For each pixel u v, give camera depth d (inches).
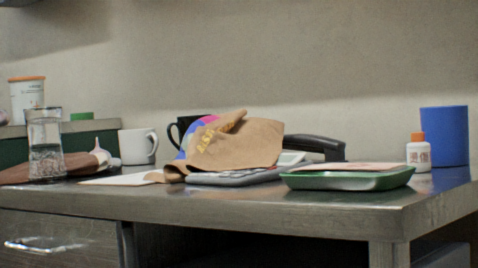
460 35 45.94
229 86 59.86
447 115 41.39
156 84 65.84
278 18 55.90
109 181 46.38
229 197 35.14
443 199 31.41
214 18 60.42
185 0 62.56
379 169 34.01
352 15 51.39
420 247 42.90
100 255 42.28
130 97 68.45
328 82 53.26
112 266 41.58
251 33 57.84
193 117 59.11
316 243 46.87
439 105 47.38
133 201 39.04
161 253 43.92
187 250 45.73
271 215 32.60
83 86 73.38
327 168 35.12
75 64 74.07
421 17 47.73
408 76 48.78
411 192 32.08
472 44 45.42
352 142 52.26
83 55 73.02
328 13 52.76
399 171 36.11
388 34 49.56
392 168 34.19
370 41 50.58
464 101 46.14
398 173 33.42
